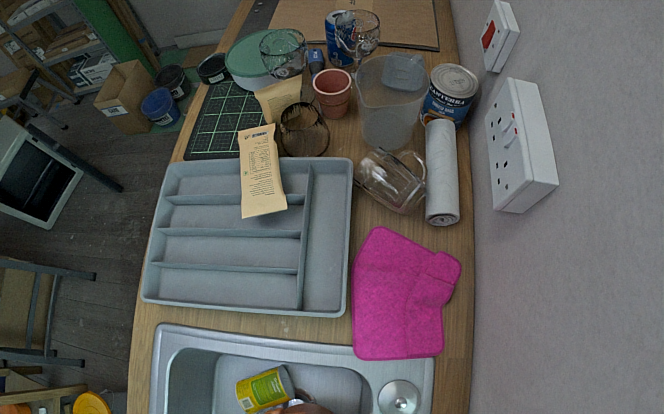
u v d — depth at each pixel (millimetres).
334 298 489
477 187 516
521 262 345
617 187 185
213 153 549
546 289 285
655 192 148
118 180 1545
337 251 506
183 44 1753
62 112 1708
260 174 467
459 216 480
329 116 559
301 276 474
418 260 504
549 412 246
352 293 492
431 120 535
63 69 1489
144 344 470
